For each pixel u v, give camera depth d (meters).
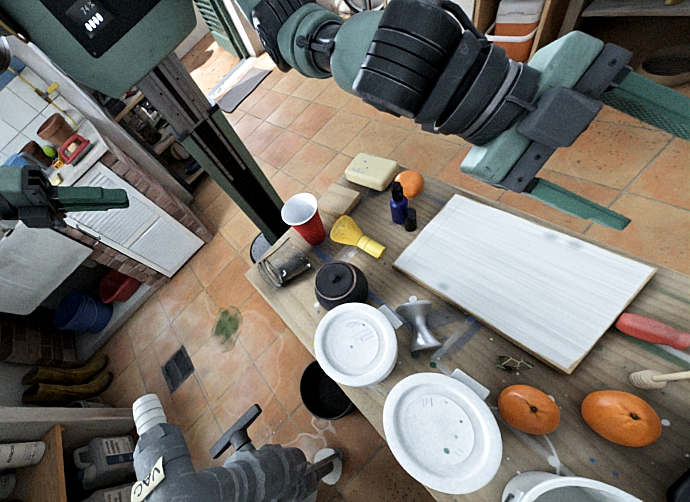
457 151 1.438
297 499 0.752
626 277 0.365
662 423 0.310
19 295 1.423
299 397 1.222
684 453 0.295
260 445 1.202
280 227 1.256
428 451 0.294
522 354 0.388
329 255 0.597
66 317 1.920
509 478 0.341
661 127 0.230
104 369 1.840
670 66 1.168
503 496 0.330
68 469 1.395
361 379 0.347
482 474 0.265
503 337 0.405
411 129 1.636
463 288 0.442
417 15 0.202
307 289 0.583
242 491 0.383
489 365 0.398
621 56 0.197
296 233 0.665
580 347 0.354
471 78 0.217
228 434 0.508
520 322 0.392
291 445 1.149
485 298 0.423
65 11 0.426
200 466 1.272
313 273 0.594
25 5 0.411
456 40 0.216
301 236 0.602
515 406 0.334
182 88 0.724
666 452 0.300
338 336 0.390
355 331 0.383
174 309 1.811
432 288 0.462
